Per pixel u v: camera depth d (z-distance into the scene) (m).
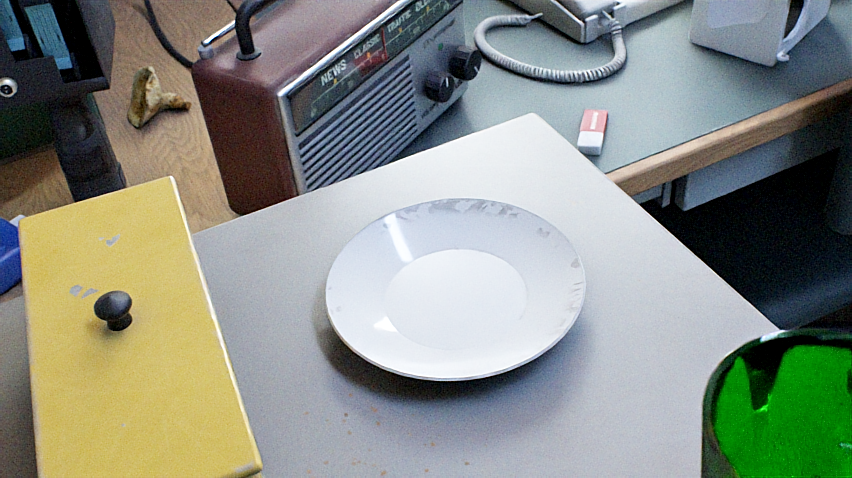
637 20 1.068
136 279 0.457
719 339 0.489
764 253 1.163
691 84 0.959
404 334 0.505
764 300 1.105
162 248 0.473
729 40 0.985
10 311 0.554
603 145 0.894
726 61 0.986
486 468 0.442
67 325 0.437
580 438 0.450
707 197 0.961
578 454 0.443
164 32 1.149
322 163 0.788
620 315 0.508
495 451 0.449
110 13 0.847
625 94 0.956
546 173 0.609
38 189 0.921
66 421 0.393
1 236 0.814
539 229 0.543
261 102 0.723
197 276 0.455
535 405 0.467
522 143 0.636
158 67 1.084
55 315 0.443
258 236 0.586
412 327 0.508
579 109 0.943
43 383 0.410
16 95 0.761
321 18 0.788
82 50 0.790
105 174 0.845
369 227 0.555
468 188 0.604
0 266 0.792
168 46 1.107
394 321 0.513
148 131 0.983
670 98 0.944
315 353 0.507
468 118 0.949
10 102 0.764
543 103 0.957
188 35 1.137
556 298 0.505
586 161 0.615
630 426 0.453
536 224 0.546
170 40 1.131
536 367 0.486
